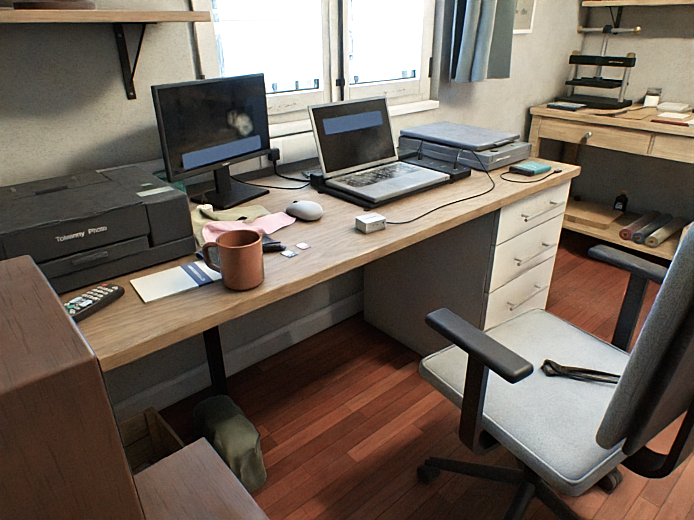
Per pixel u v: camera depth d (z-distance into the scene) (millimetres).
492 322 1652
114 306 866
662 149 2163
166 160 1196
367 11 1702
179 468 577
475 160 1624
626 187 2829
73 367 270
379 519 1289
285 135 1639
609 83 2453
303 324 1985
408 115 2009
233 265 879
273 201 1363
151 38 1265
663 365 696
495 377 1095
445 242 1641
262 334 1870
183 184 1288
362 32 1724
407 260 1811
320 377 1801
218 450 1291
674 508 1314
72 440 284
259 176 1625
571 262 2640
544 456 916
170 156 1199
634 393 733
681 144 2103
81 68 1183
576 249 2788
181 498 540
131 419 1365
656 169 2683
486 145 1637
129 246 942
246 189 1423
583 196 3037
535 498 1343
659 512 1304
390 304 1967
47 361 271
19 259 386
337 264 1016
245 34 1432
